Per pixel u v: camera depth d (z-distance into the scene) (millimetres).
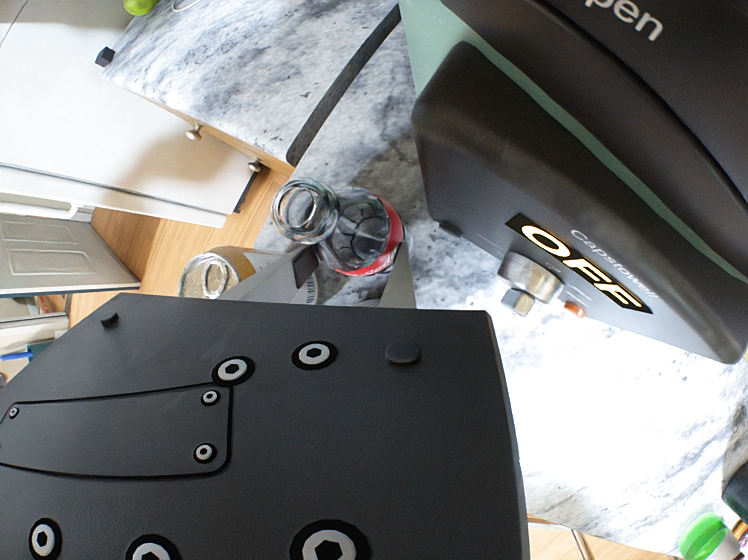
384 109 273
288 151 296
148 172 741
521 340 254
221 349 56
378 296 278
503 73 66
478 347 53
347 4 278
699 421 206
